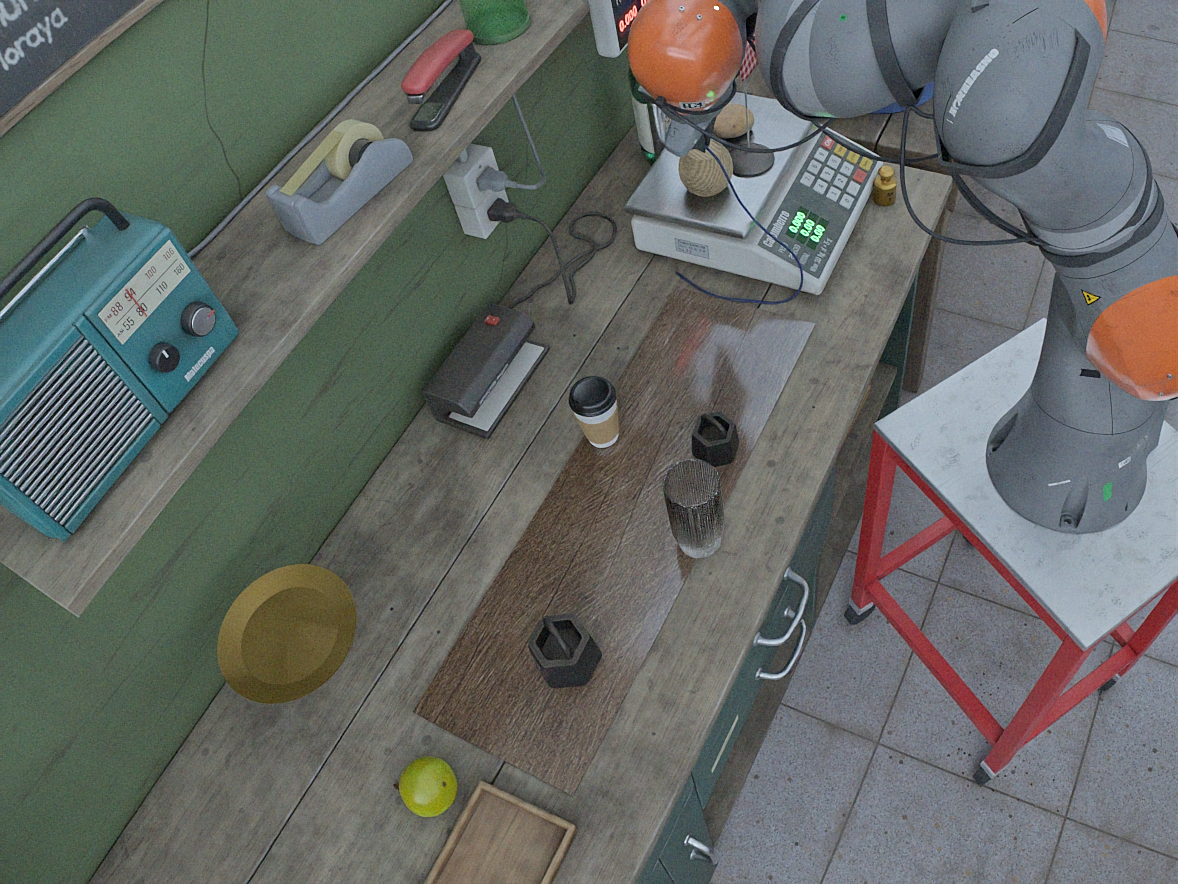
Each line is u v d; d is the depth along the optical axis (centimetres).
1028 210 85.0
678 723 108.5
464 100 103.9
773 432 130.4
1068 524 126.2
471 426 138.8
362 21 108.0
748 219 139.5
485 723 112.2
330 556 131.0
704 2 97.5
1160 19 310.3
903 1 80.8
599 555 123.3
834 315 140.9
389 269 127.7
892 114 179.4
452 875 101.5
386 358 133.3
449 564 127.0
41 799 98.3
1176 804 165.2
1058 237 89.0
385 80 109.8
